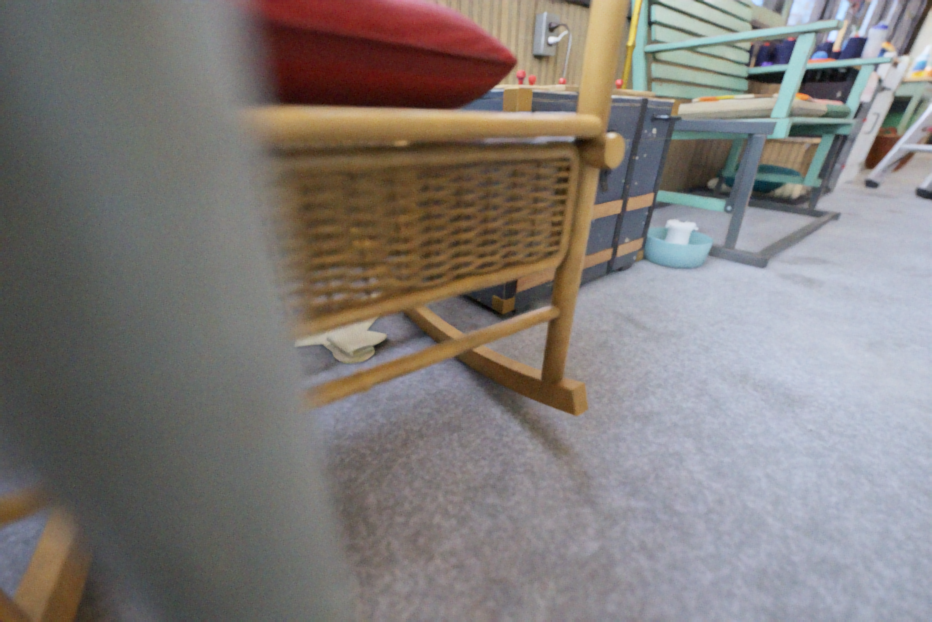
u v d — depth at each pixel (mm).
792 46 1943
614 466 527
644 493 490
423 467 519
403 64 292
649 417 615
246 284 55
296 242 272
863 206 2191
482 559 414
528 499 479
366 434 570
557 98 733
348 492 483
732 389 683
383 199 300
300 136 221
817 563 417
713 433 586
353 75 272
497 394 658
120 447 50
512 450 549
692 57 1540
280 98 256
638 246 1170
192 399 53
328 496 94
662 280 1133
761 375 722
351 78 272
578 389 517
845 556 425
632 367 737
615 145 384
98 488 53
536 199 396
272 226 61
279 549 76
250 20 215
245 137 52
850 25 3141
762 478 515
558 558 416
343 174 277
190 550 63
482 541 431
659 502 479
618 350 789
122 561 61
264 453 65
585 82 376
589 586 392
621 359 760
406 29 285
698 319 918
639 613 371
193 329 50
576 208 428
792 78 1102
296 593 84
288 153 245
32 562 343
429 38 299
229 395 57
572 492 490
